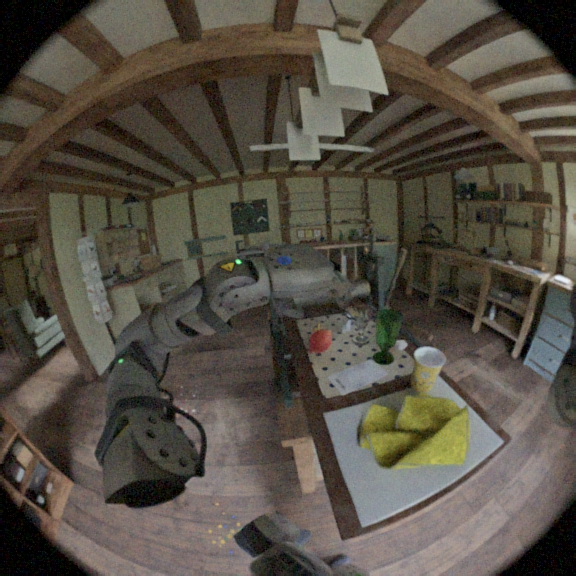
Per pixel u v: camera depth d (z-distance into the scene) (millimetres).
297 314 323
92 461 636
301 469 613
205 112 1165
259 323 2738
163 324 215
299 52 494
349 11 295
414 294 3187
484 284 1657
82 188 1390
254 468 897
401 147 1977
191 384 1618
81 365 1373
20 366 1183
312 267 247
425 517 437
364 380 485
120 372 164
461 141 1399
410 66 522
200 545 383
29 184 602
